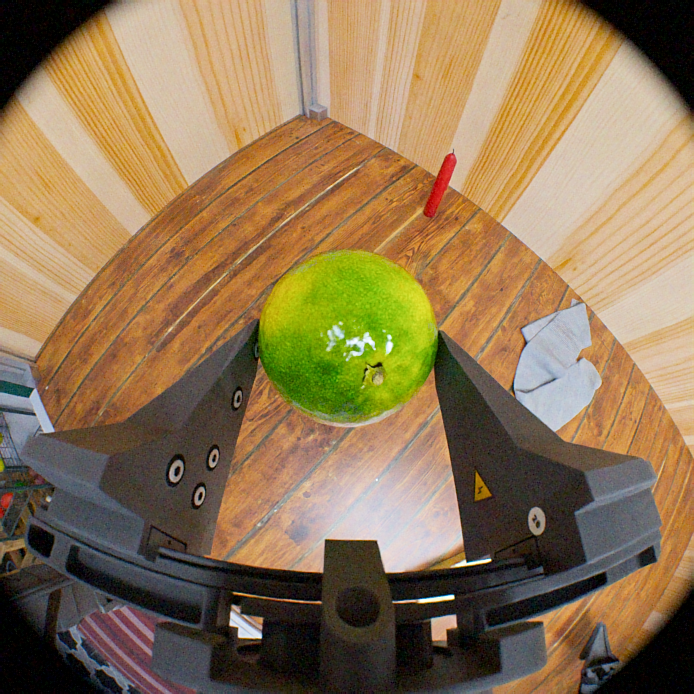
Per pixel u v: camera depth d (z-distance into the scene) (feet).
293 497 1.127
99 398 1.187
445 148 1.358
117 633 2.664
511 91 0.841
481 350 1.308
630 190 0.767
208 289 1.344
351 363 0.272
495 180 1.303
